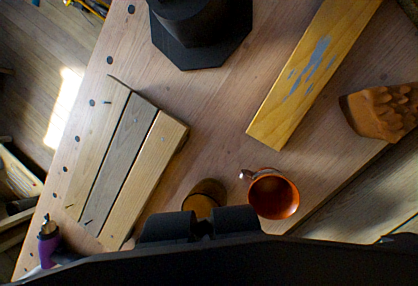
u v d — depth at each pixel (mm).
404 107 171
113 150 316
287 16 235
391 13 205
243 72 265
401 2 197
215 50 260
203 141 306
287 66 220
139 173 311
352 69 228
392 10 204
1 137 1754
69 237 468
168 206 356
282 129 238
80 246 463
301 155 268
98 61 329
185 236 54
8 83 1677
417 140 247
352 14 192
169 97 306
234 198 313
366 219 236
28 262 557
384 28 210
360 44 220
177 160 328
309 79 217
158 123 280
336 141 251
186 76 290
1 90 1726
